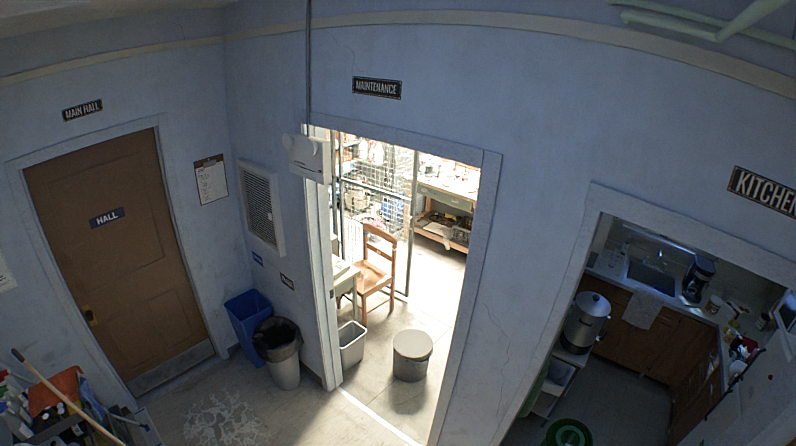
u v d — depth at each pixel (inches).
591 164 33.94
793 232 19.88
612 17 26.41
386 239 124.44
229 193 92.26
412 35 42.26
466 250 164.18
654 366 94.80
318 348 92.40
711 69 21.51
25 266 49.25
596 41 28.38
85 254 64.64
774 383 26.16
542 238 40.95
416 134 47.27
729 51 19.85
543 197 39.13
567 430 71.84
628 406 91.53
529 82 35.22
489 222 44.69
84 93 51.57
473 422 61.85
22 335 49.92
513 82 36.43
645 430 81.82
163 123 69.56
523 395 50.55
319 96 57.86
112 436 47.78
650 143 28.75
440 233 171.80
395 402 99.22
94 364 68.10
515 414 53.11
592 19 27.85
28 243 49.15
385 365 112.51
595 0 26.74
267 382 101.69
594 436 83.68
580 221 36.95
